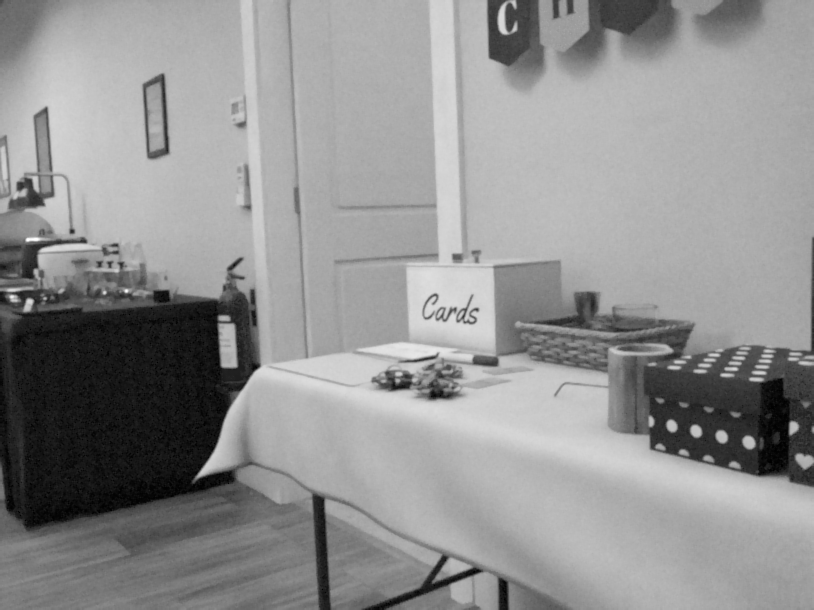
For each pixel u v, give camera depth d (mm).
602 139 1589
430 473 1098
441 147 1971
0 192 6967
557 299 1623
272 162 2799
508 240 1835
